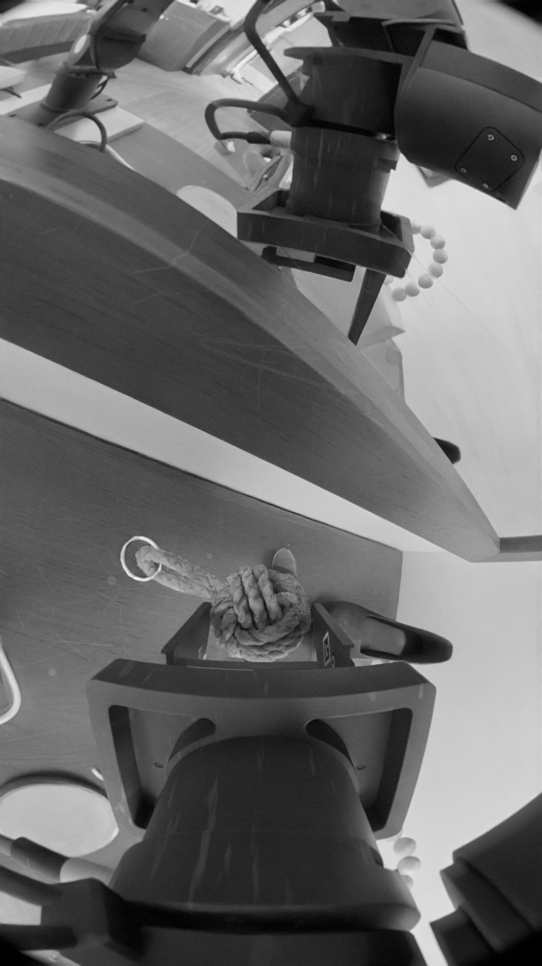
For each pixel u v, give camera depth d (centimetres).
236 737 6.4
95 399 16.4
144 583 22.6
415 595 53.9
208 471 26.7
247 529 30.3
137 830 5.5
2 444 16.5
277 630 14.1
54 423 19.7
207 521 27.3
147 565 18.6
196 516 26.6
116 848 13.4
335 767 5.6
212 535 27.5
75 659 17.7
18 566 16.4
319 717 6.5
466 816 25.4
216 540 27.7
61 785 12.9
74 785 13.6
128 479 22.8
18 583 16.2
